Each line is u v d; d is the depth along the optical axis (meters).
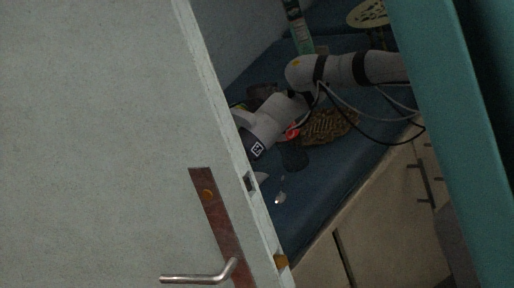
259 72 3.380
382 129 2.866
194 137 1.884
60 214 2.167
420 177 3.020
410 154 2.979
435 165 3.067
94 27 1.854
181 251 2.058
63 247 2.220
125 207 2.065
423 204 3.040
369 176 2.840
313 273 2.723
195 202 1.969
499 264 1.996
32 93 2.015
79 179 2.083
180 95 1.846
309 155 2.875
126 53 1.852
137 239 2.099
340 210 2.767
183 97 1.845
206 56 1.816
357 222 2.834
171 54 1.806
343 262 3.086
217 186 1.922
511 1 1.752
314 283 2.729
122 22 1.819
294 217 2.673
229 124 1.865
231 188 1.908
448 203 2.604
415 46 1.834
